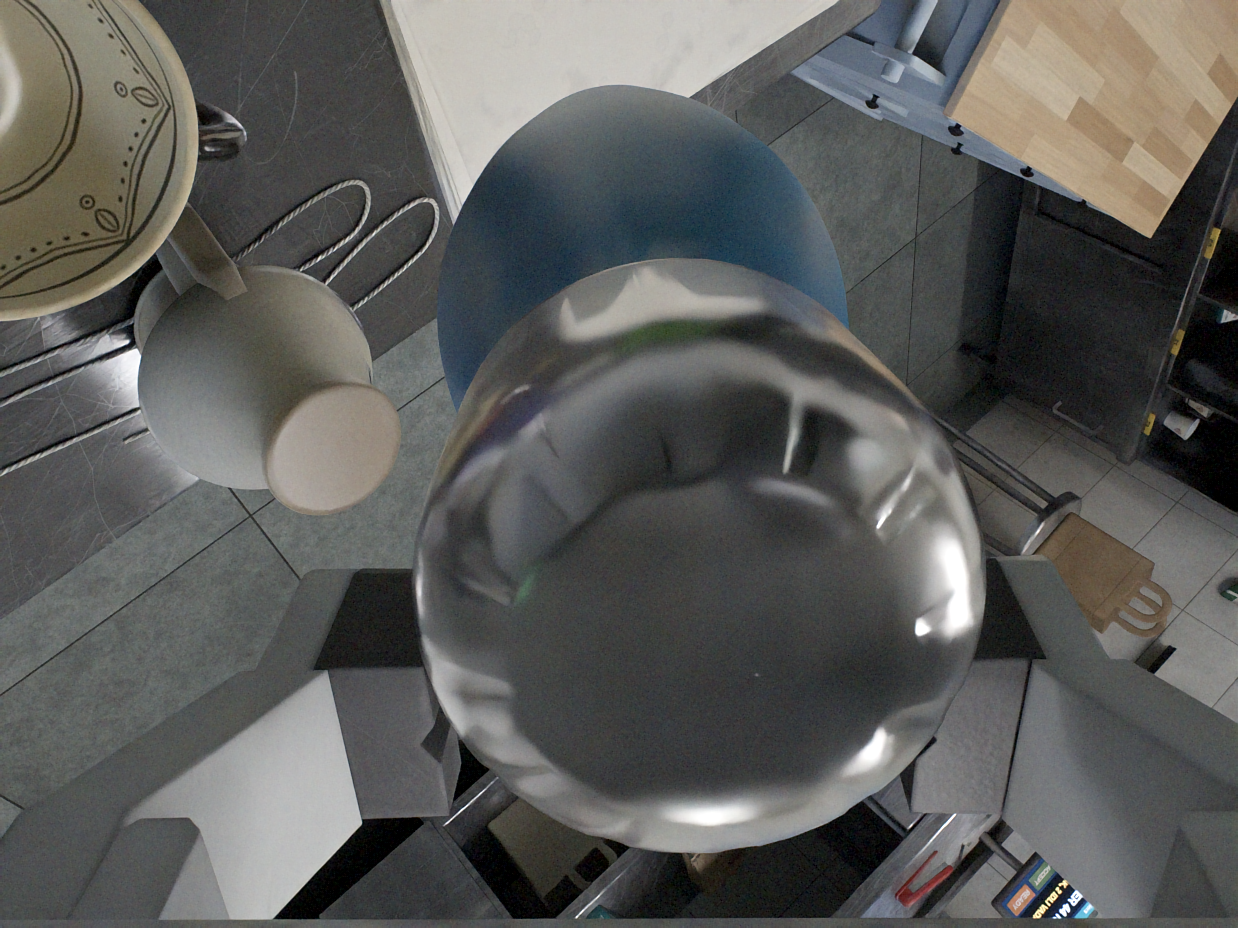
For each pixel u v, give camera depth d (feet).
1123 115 4.729
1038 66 3.995
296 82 1.450
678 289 0.260
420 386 5.841
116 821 0.236
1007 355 9.693
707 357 0.222
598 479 0.218
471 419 0.244
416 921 0.186
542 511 0.221
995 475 9.591
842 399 0.223
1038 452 10.489
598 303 0.265
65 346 1.429
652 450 0.217
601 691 0.230
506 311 0.384
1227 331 8.680
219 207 1.474
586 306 0.267
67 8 1.048
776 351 0.225
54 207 1.145
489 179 0.515
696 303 0.244
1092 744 0.264
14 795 5.488
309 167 1.532
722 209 0.397
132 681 5.604
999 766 0.297
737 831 0.252
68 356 1.445
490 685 0.236
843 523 0.220
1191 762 0.238
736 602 0.222
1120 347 8.581
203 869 0.234
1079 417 9.477
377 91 1.539
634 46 1.764
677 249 0.362
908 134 7.730
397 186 1.650
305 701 0.281
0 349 1.379
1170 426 9.050
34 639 5.053
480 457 0.230
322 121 1.507
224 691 0.279
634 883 7.291
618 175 0.420
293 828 0.288
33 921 0.190
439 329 0.509
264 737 0.271
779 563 0.220
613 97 0.566
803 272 0.398
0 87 1.102
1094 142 4.680
